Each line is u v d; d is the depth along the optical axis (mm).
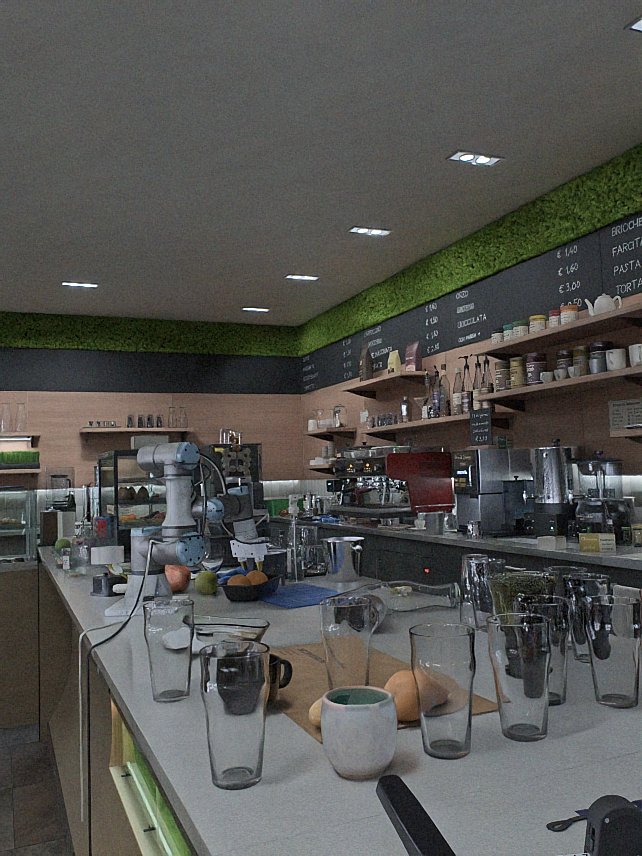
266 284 5615
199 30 2399
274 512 6410
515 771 856
